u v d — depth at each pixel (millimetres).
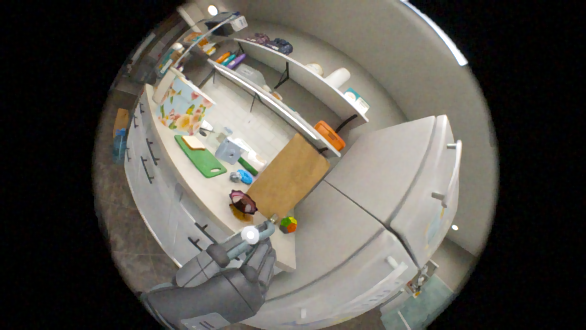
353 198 408
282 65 649
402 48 258
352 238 273
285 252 340
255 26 626
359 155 612
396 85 646
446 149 143
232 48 685
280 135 836
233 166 606
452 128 323
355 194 415
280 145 846
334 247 300
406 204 193
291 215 660
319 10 303
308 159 436
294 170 436
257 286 68
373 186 353
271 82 784
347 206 405
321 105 824
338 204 465
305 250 394
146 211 287
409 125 328
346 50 690
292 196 446
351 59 753
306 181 439
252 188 433
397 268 123
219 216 268
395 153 341
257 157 716
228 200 356
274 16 507
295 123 719
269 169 426
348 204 408
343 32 481
